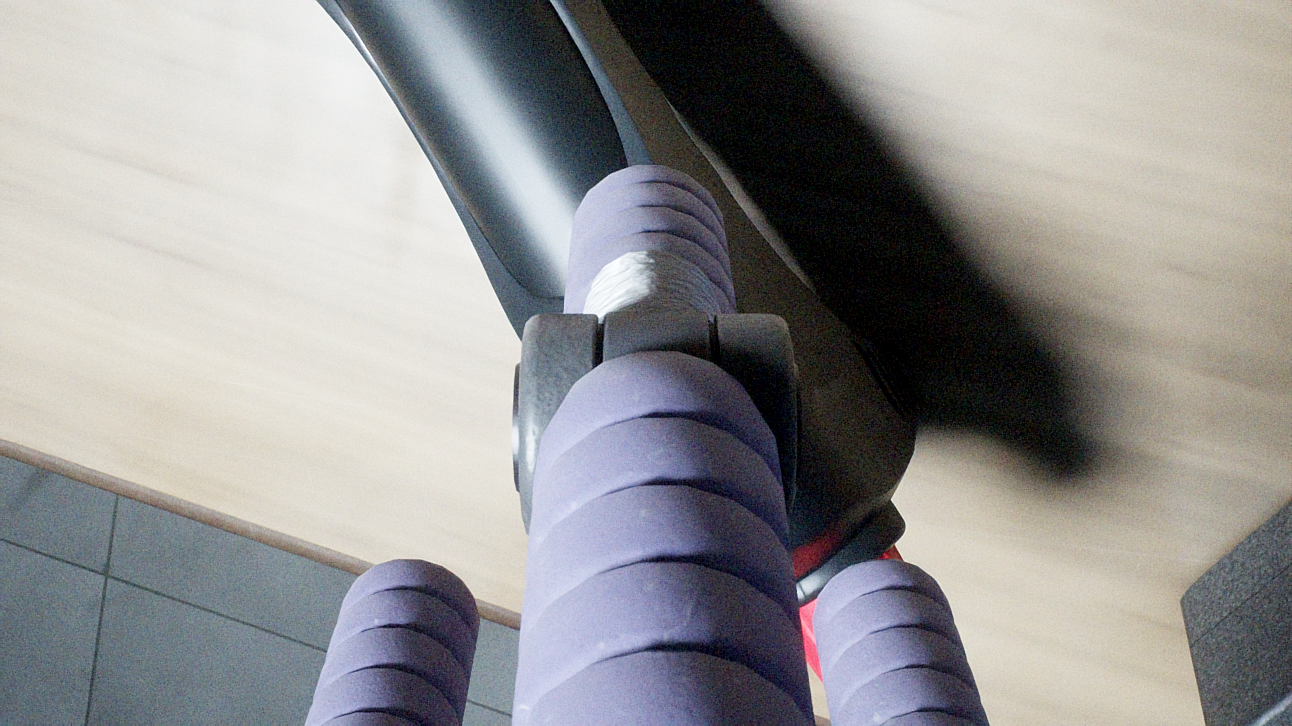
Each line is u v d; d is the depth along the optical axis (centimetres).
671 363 8.8
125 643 131.8
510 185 22.5
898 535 22.9
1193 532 29.8
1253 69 27.1
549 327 9.4
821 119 29.0
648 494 7.8
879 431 24.0
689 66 29.3
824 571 22.3
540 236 22.4
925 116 28.6
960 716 14.0
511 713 125.5
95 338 33.9
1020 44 27.8
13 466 128.9
